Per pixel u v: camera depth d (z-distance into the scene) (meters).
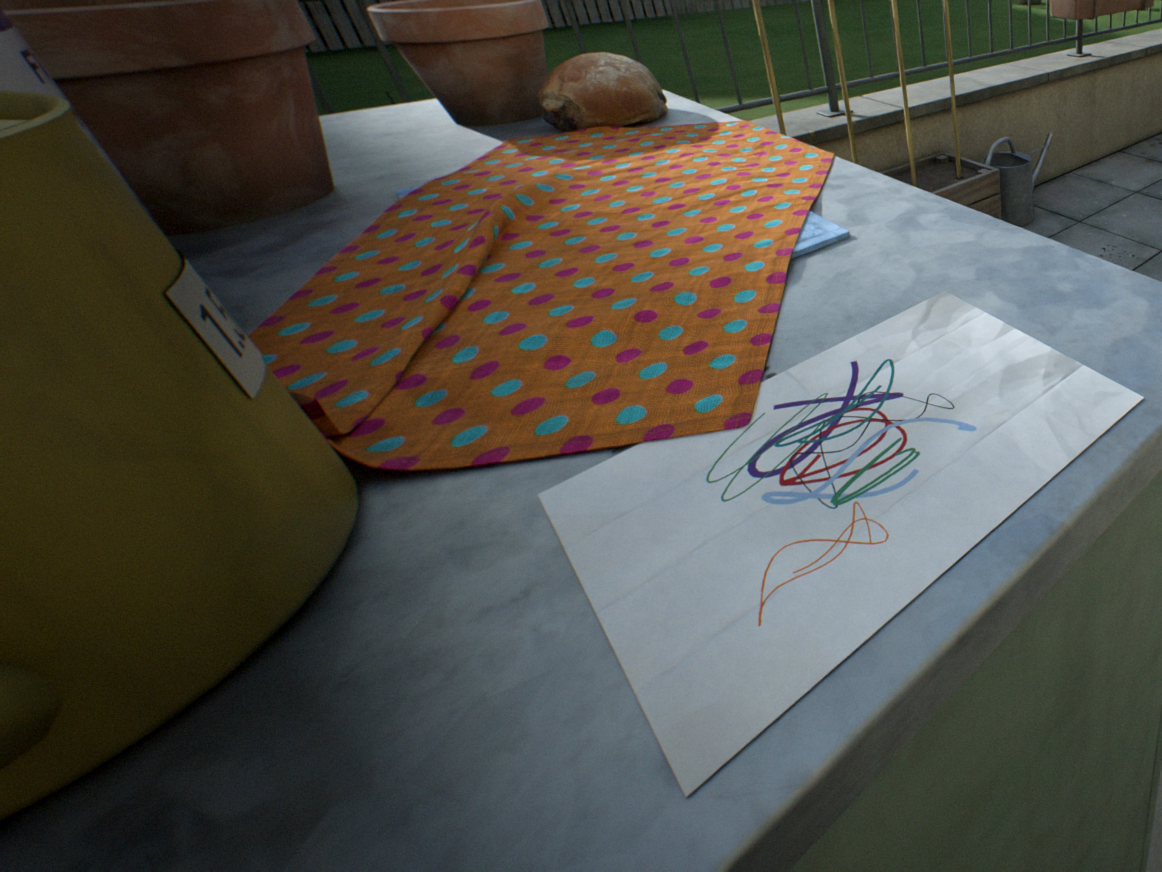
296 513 0.182
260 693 0.162
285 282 0.348
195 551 0.157
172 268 0.168
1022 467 0.227
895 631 0.176
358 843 0.136
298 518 0.182
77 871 0.132
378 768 0.148
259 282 0.348
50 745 0.139
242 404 0.174
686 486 0.220
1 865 0.133
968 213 0.424
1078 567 0.259
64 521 0.137
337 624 0.178
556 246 0.374
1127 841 0.483
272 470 0.178
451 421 0.248
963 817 0.248
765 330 0.302
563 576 0.191
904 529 0.204
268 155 0.415
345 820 0.139
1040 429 0.243
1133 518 0.290
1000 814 0.275
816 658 0.168
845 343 0.293
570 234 0.388
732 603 0.182
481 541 0.202
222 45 0.377
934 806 0.226
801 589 0.186
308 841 0.136
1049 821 0.328
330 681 0.165
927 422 0.247
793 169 0.497
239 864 0.133
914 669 0.167
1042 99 2.729
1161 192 2.795
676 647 0.171
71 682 0.140
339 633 0.176
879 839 0.204
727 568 0.192
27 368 0.133
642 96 0.599
